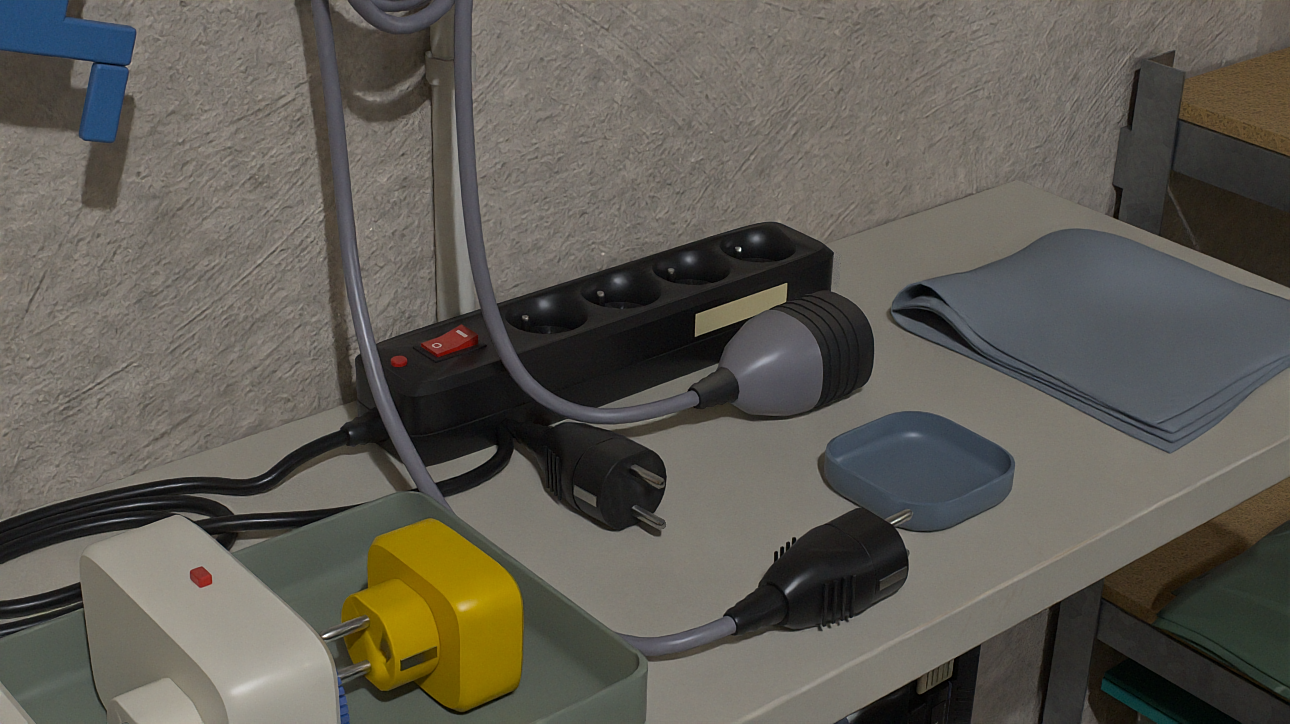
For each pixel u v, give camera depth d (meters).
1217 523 1.425
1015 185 1.158
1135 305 0.996
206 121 0.794
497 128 0.896
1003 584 0.771
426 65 0.850
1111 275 1.012
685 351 0.916
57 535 0.776
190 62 0.779
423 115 0.865
